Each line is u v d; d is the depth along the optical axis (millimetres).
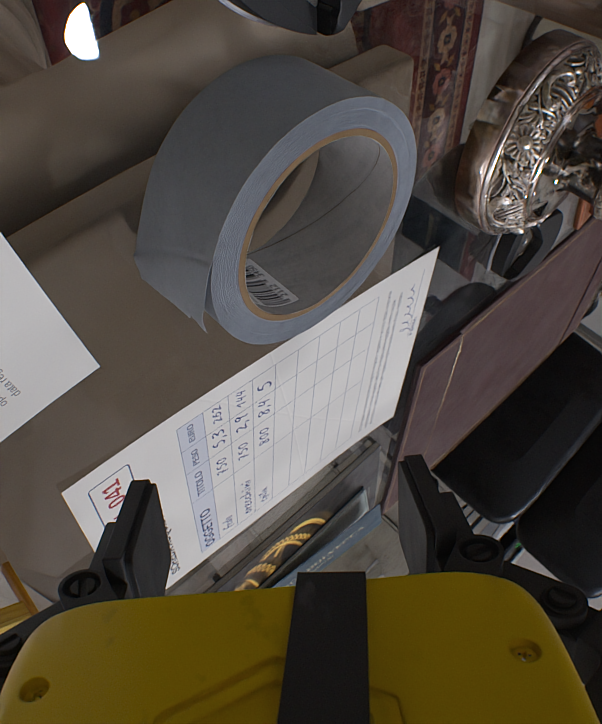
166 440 339
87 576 143
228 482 430
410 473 172
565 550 1287
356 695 84
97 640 103
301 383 415
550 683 87
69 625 107
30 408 249
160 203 219
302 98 200
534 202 392
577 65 346
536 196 387
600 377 1368
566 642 121
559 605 124
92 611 110
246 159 194
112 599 133
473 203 392
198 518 432
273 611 107
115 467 318
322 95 201
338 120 205
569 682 87
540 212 412
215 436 376
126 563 146
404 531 178
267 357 362
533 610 103
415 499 159
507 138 353
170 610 109
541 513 1326
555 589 129
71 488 299
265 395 389
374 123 220
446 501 168
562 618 122
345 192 278
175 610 109
